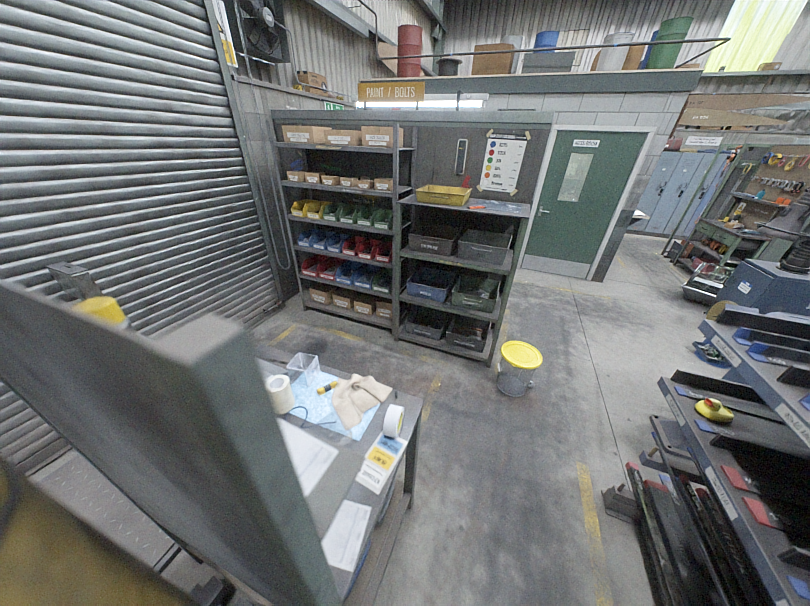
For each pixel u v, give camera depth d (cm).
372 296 339.0
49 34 140.1
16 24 130.5
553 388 239.3
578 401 228.1
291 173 252.3
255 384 24.6
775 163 382.1
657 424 207.7
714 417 114.5
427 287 248.0
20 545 18.7
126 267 188.4
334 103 353.1
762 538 81.2
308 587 45.5
